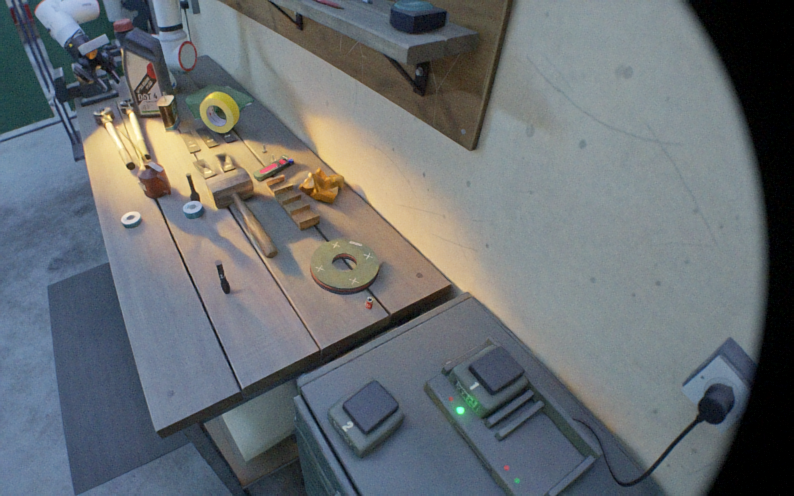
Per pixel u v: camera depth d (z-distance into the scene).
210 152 1.345
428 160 0.843
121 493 1.413
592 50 0.462
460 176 0.776
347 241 1.009
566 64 0.501
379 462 0.638
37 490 1.412
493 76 0.608
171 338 0.843
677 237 0.451
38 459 1.496
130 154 1.365
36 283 2.159
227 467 1.081
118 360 1.804
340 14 0.656
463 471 0.620
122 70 2.987
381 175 1.028
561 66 0.509
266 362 0.795
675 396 0.515
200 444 0.910
